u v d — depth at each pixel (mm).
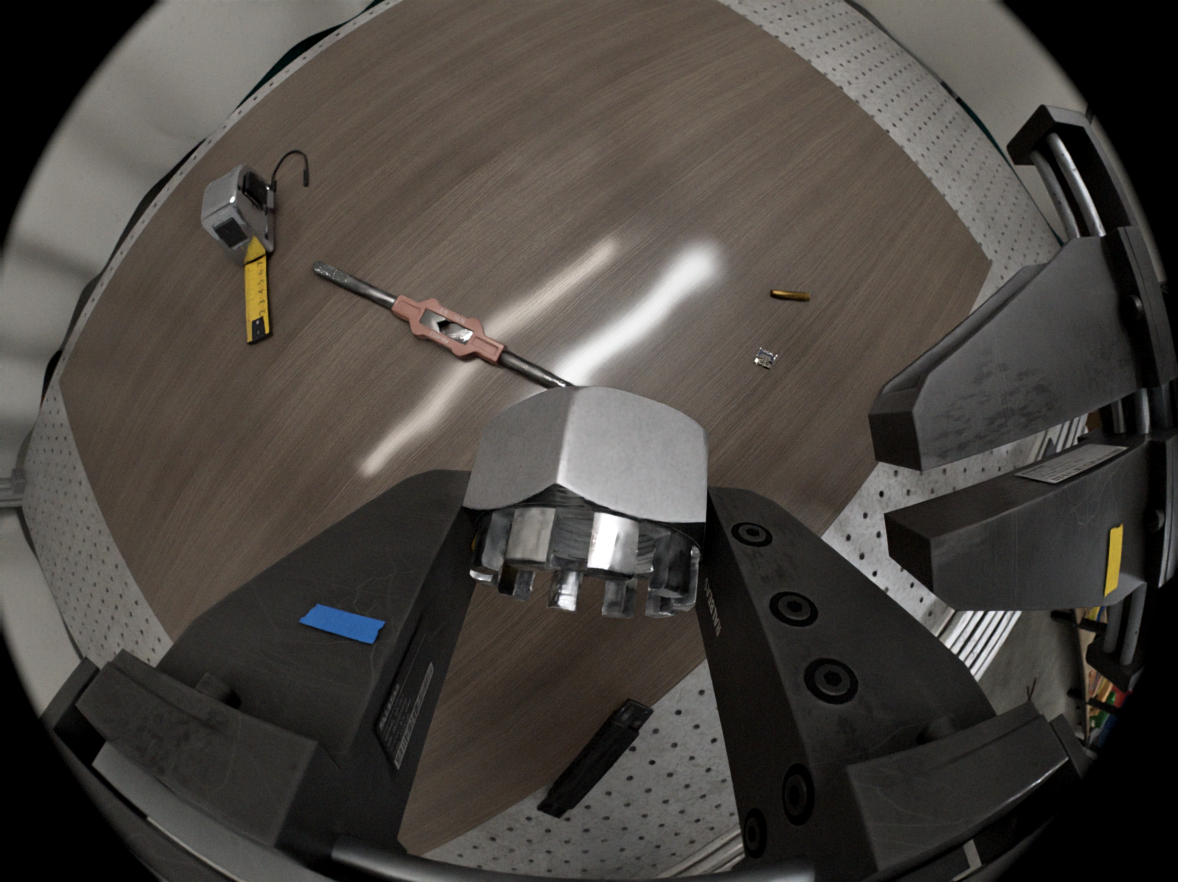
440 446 323
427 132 333
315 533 316
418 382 324
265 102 328
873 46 367
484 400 326
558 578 105
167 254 317
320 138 329
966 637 306
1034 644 1229
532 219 333
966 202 359
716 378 333
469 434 324
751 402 334
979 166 365
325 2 290
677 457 79
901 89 364
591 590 324
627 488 73
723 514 88
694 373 333
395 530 76
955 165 361
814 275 341
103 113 169
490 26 341
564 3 346
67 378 304
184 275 318
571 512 73
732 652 69
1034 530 51
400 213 329
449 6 341
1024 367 51
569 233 333
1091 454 51
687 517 74
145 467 309
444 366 326
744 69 350
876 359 341
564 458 72
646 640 324
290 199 325
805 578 69
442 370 325
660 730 321
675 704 323
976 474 343
